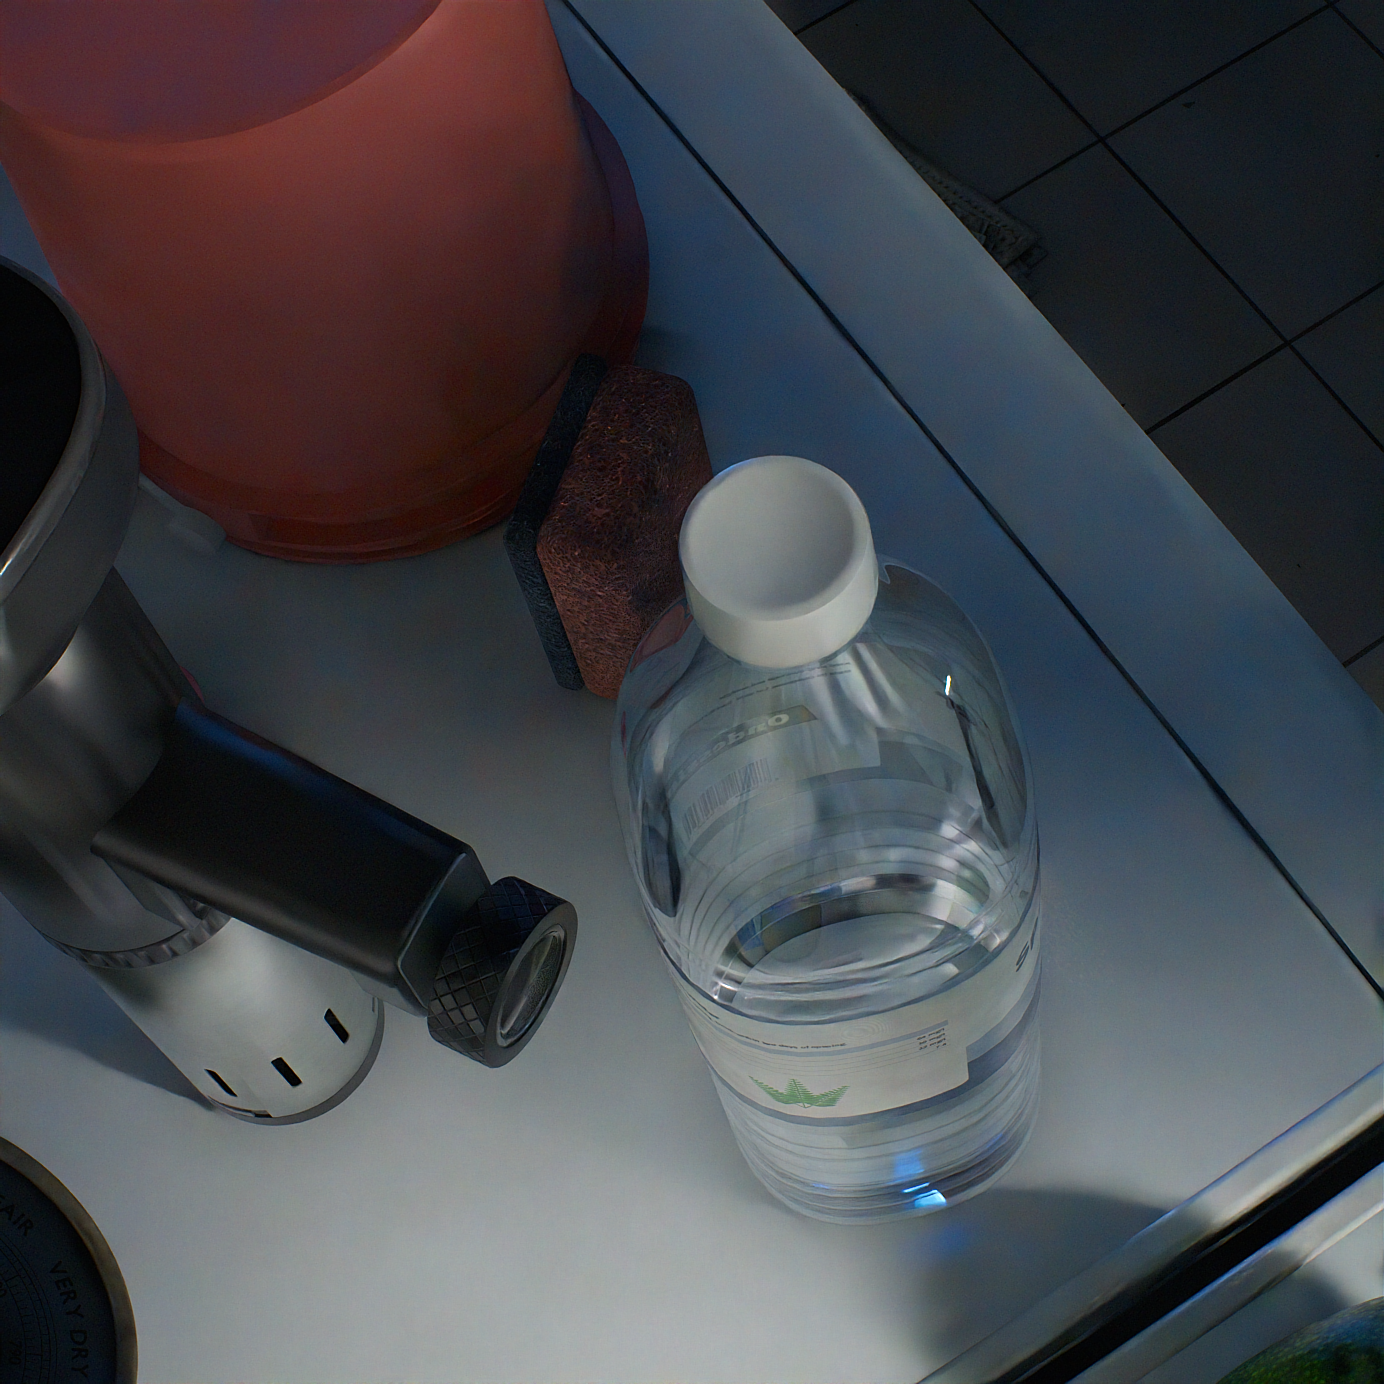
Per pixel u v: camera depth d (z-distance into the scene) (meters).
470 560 0.844
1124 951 0.770
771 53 0.910
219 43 0.683
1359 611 1.730
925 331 0.859
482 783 0.814
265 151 0.676
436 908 0.571
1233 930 0.768
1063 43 1.935
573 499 0.740
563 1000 0.783
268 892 0.574
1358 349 1.807
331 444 0.791
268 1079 0.741
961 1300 0.735
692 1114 0.765
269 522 0.832
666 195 0.891
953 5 1.960
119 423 0.500
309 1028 0.730
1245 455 1.784
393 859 0.572
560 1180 0.762
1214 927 0.769
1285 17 1.924
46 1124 0.786
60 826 0.577
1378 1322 0.661
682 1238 0.751
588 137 0.814
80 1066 0.792
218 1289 0.760
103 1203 0.774
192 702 0.599
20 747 0.544
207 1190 0.772
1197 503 0.833
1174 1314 0.726
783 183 0.888
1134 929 0.772
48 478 0.481
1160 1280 0.752
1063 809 0.789
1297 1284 0.725
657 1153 0.762
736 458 0.848
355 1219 0.764
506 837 0.806
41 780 0.558
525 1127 0.769
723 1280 0.745
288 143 0.676
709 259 0.879
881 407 0.849
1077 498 0.829
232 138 0.672
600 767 0.811
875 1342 0.733
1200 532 0.821
